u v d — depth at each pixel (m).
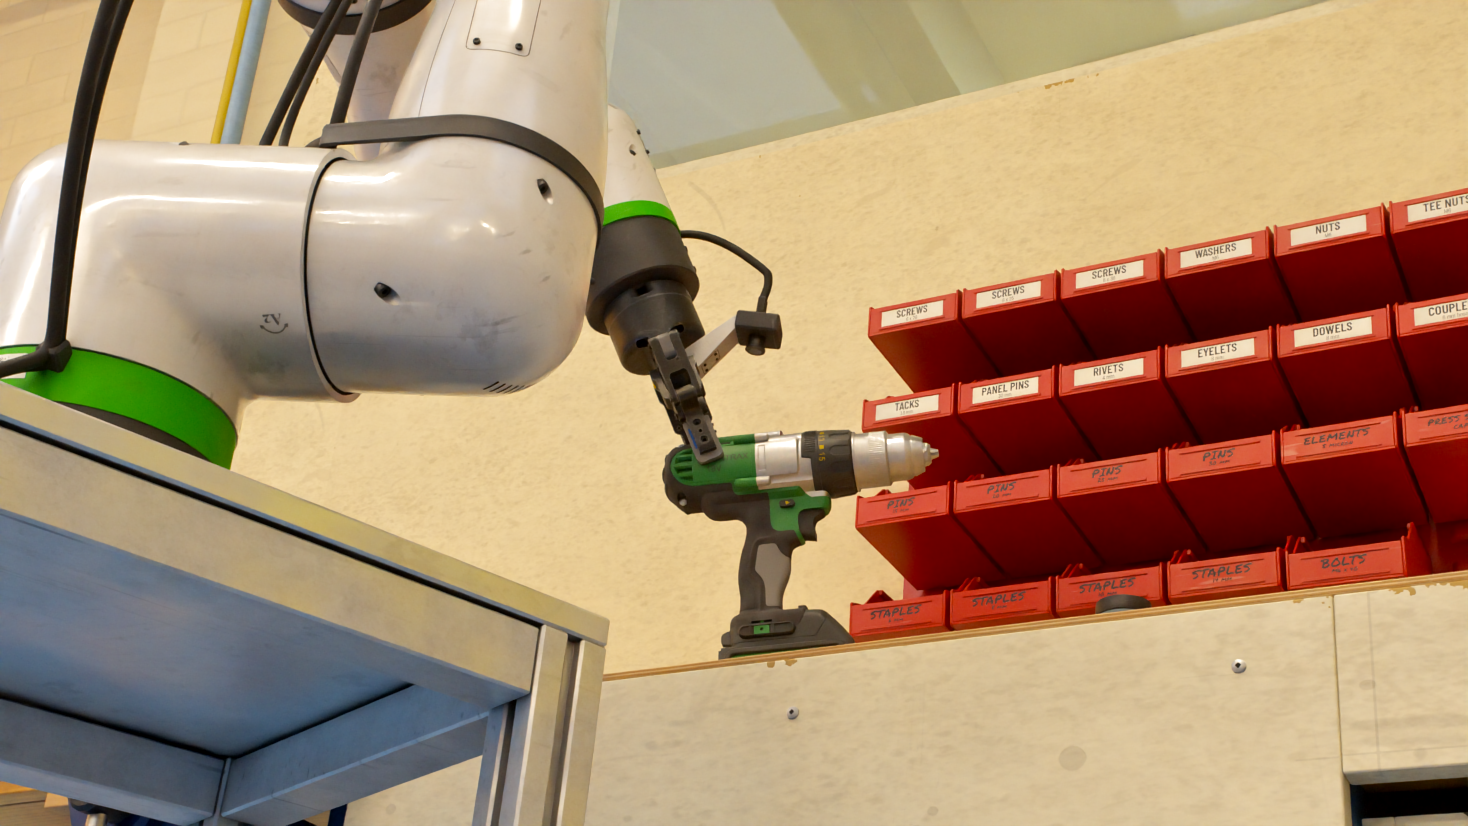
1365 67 2.111
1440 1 2.105
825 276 2.323
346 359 0.998
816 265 2.336
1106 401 1.883
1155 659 1.128
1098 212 2.186
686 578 2.224
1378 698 1.061
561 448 2.393
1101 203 2.189
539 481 2.386
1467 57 2.061
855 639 1.877
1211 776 1.084
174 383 0.967
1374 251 1.824
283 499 0.859
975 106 2.330
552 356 1.011
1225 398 1.866
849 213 2.347
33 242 0.975
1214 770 1.084
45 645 1.010
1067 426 1.935
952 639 1.194
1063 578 1.812
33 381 0.938
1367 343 1.761
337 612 0.865
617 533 2.297
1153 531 1.888
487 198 0.985
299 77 1.261
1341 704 1.069
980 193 2.272
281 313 0.977
